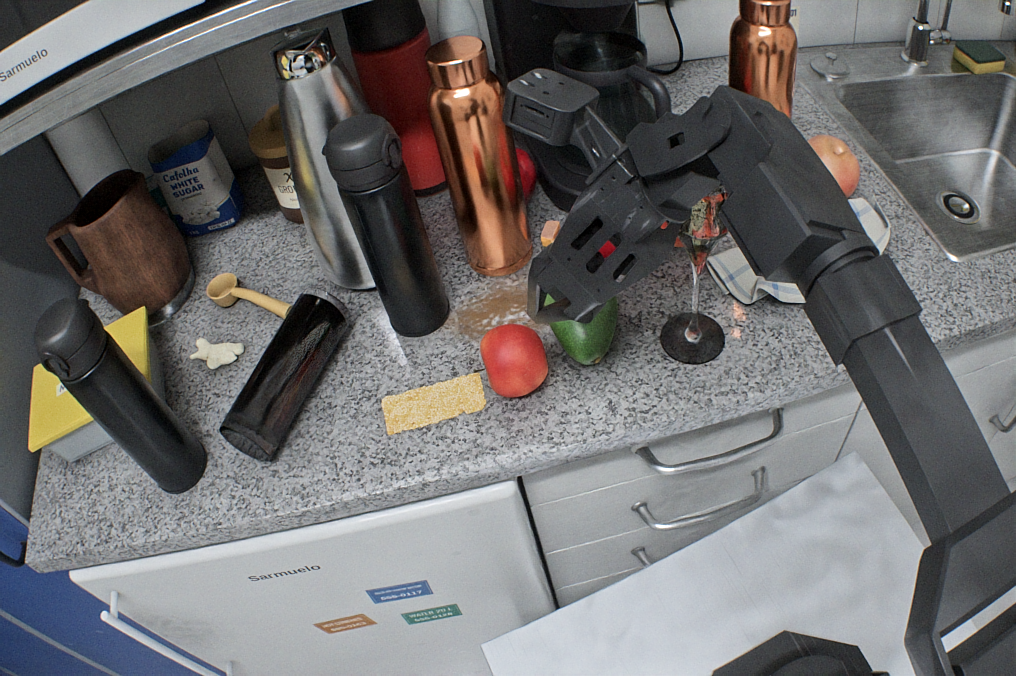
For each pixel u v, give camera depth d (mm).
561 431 647
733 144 340
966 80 948
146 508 657
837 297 295
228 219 900
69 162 896
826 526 712
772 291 671
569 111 392
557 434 646
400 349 733
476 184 672
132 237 724
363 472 650
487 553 780
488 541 756
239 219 922
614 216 428
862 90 949
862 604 651
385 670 1081
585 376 680
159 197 881
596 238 416
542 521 834
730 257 729
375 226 617
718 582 698
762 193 301
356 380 717
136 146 917
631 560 997
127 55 472
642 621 687
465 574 816
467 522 712
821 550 697
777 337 673
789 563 696
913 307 289
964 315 652
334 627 885
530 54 810
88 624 925
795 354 658
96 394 529
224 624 828
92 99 491
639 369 675
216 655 921
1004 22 979
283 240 875
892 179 787
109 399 541
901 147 1042
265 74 891
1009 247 696
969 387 838
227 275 815
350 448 668
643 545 961
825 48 1005
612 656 669
